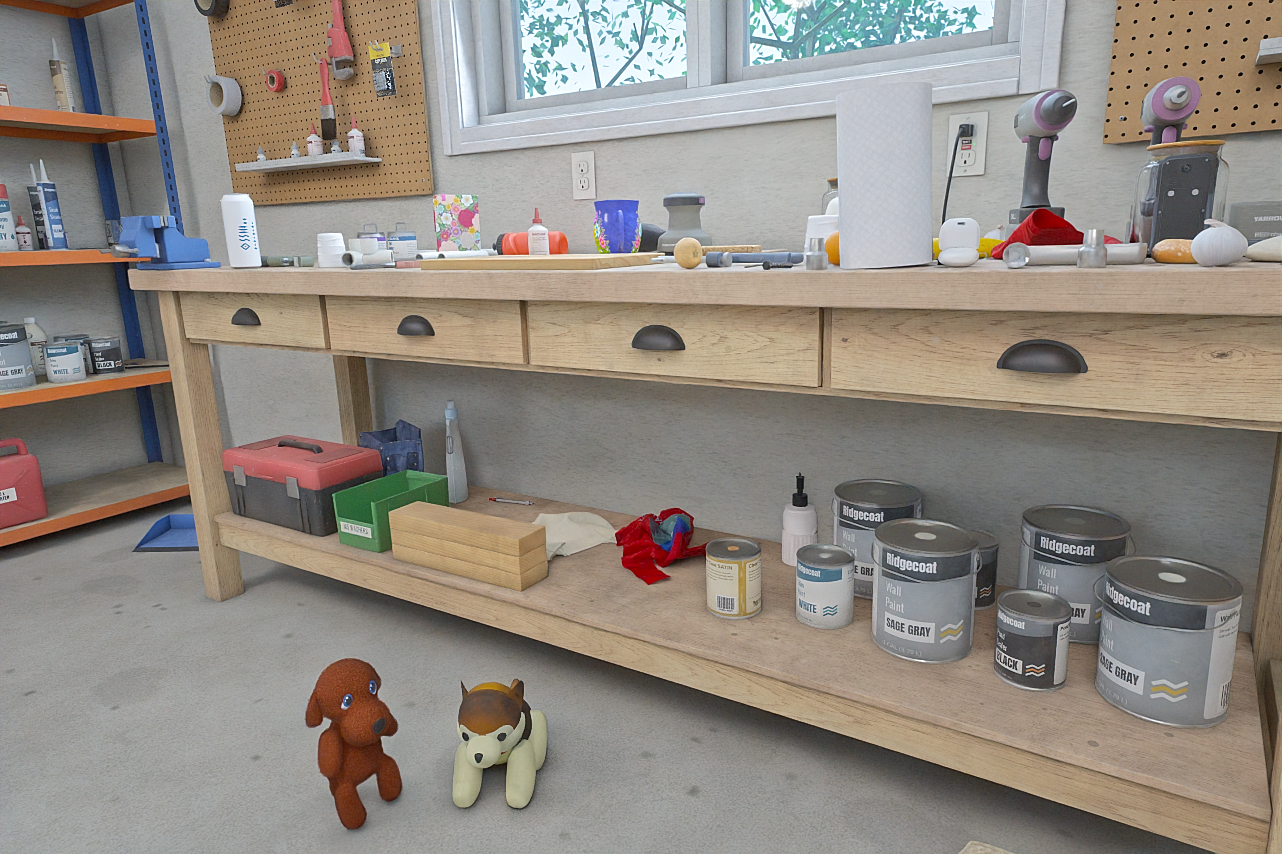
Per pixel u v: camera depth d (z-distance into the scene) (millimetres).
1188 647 1170
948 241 1098
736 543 1605
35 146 2997
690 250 1276
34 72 2977
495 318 1549
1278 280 872
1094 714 1232
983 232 1623
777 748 1572
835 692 1324
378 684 1445
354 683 1360
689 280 1246
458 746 1469
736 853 1315
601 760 1553
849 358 1194
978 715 1236
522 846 1344
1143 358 999
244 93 2717
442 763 1560
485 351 1580
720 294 1222
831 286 1129
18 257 2587
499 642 2013
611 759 1555
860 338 1179
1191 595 1175
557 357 1487
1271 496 1383
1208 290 905
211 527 2251
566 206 2148
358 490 2047
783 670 1374
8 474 2642
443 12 2222
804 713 1373
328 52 2406
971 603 1387
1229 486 1493
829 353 1223
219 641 2070
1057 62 1487
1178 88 1160
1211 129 1386
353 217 2595
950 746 1246
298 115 2599
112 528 2926
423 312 1649
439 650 1984
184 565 2566
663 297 1276
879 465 1834
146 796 1503
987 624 1511
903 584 1372
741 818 1391
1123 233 1500
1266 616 1398
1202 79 1379
